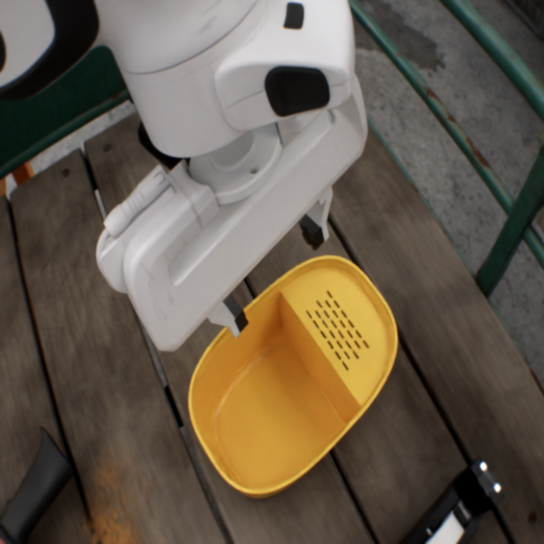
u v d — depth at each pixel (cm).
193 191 28.9
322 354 47.1
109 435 49.4
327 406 51.2
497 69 165.0
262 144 30.5
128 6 20.7
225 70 22.8
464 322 55.6
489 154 147.0
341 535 45.8
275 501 47.2
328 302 48.9
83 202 61.8
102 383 51.8
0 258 58.2
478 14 43.7
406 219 61.5
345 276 50.1
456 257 59.3
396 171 64.7
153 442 49.3
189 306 31.8
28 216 60.9
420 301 56.7
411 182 66.8
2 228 60.1
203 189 28.9
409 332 55.1
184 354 53.5
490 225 135.5
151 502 46.7
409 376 52.9
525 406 51.2
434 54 166.0
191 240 29.7
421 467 48.7
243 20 22.7
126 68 23.4
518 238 48.8
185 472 48.2
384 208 62.1
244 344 50.2
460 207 137.8
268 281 57.6
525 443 49.4
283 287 49.4
